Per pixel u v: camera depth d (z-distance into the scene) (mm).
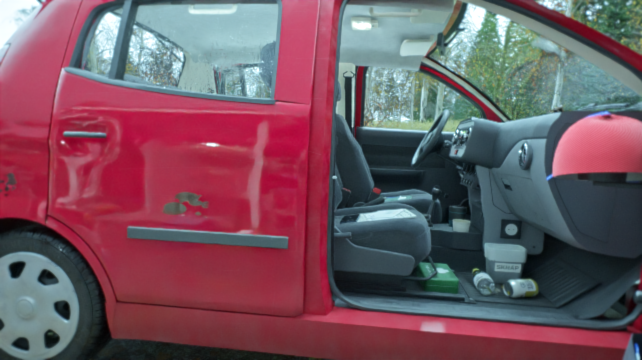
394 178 2612
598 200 1226
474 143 1700
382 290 1484
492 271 1643
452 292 1516
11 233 1378
